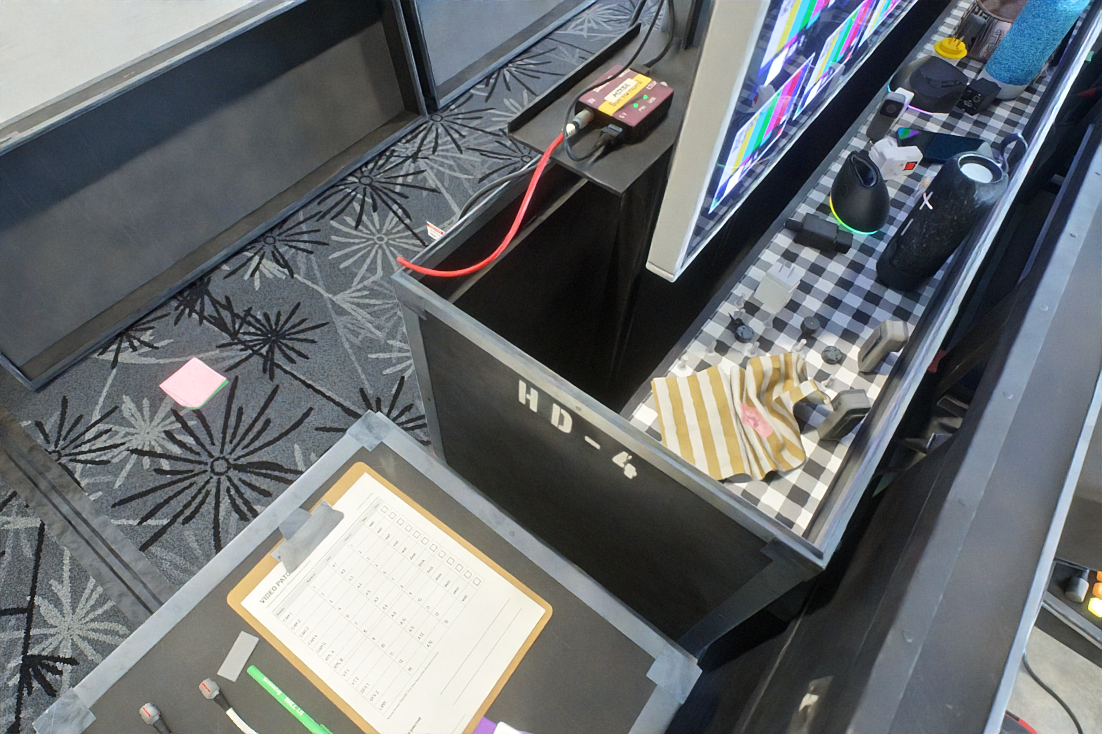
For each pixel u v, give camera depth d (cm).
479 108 243.3
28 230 160.3
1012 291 74.2
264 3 179.2
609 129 67.1
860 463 63.8
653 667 73.1
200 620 75.1
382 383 174.3
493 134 234.9
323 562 78.7
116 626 138.5
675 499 67.1
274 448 162.8
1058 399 57.6
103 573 144.6
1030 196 103.5
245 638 73.8
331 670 72.0
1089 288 65.2
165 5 163.6
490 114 241.5
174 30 168.6
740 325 80.5
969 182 71.1
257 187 204.8
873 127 102.0
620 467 70.4
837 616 60.0
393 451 87.7
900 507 62.8
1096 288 65.2
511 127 68.9
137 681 71.4
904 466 81.9
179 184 184.9
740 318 81.8
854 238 91.2
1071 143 95.4
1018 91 109.0
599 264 130.0
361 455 87.3
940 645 45.8
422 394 96.9
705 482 61.3
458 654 73.2
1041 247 74.3
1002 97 110.0
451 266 82.5
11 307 164.7
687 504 66.1
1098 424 59.8
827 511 65.2
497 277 95.1
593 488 79.2
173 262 193.6
